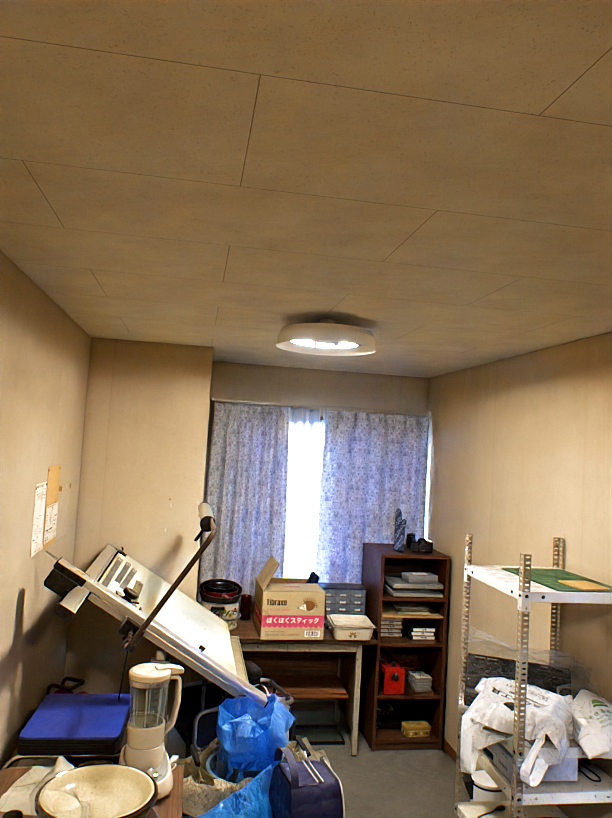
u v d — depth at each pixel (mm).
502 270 1989
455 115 1091
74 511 3759
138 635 2461
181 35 917
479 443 4068
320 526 4711
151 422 3950
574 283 2088
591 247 1725
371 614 4386
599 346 2911
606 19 832
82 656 3817
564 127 1109
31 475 2696
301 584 4198
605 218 1514
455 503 4372
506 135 1149
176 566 3929
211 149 1274
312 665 4572
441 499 4621
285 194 1483
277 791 2298
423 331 3086
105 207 1639
